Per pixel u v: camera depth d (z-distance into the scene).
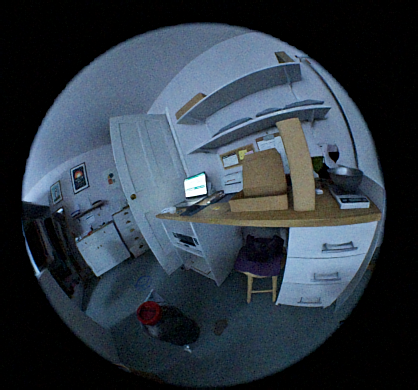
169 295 0.893
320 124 0.339
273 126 0.612
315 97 0.227
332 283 0.176
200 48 0.332
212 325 0.513
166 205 1.257
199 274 1.110
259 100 0.558
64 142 0.574
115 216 1.578
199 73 0.653
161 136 1.220
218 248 0.888
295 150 0.238
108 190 1.822
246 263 0.497
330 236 0.197
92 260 1.150
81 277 0.955
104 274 1.351
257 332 0.346
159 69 0.576
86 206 1.448
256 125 0.566
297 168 0.256
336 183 0.211
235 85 0.453
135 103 1.060
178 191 1.379
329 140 0.343
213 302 0.728
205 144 0.797
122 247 1.613
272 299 0.534
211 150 0.974
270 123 0.540
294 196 0.297
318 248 0.238
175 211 0.874
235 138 0.833
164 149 1.258
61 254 0.744
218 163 1.089
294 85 0.285
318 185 0.400
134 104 1.071
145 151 1.076
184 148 1.293
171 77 0.808
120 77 0.403
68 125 0.407
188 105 0.696
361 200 0.092
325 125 0.309
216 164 1.109
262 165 0.564
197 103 0.645
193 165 1.317
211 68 0.555
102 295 0.826
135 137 0.985
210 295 0.809
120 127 0.836
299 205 0.290
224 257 0.943
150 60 0.360
